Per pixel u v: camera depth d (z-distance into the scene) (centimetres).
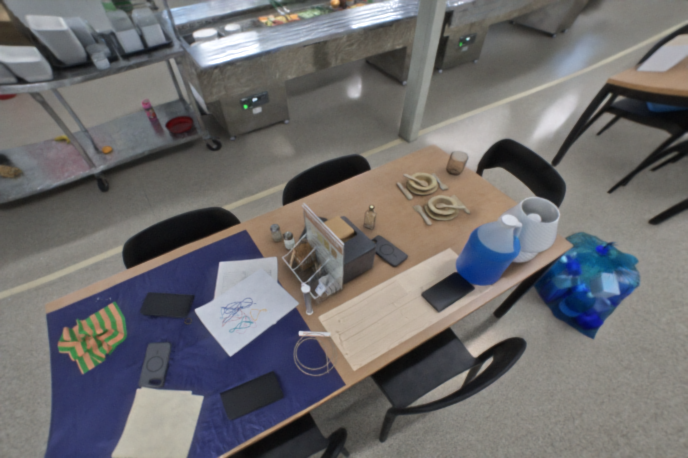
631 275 166.3
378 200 150.7
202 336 113.6
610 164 267.2
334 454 86.5
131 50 219.5
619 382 166.5
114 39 234.9
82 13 357.6
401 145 289.6
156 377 104.2
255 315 117.7
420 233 138.2
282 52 259.9
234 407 98.0
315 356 108.3
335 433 104.7
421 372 130.6
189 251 136.3
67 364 108.4
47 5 347.5
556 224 110.7
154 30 217.5
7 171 247.7
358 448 152.3
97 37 237.4
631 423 157.2
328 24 247.7
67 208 255.6
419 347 137.0
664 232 223.0
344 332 113.0
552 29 409.6
